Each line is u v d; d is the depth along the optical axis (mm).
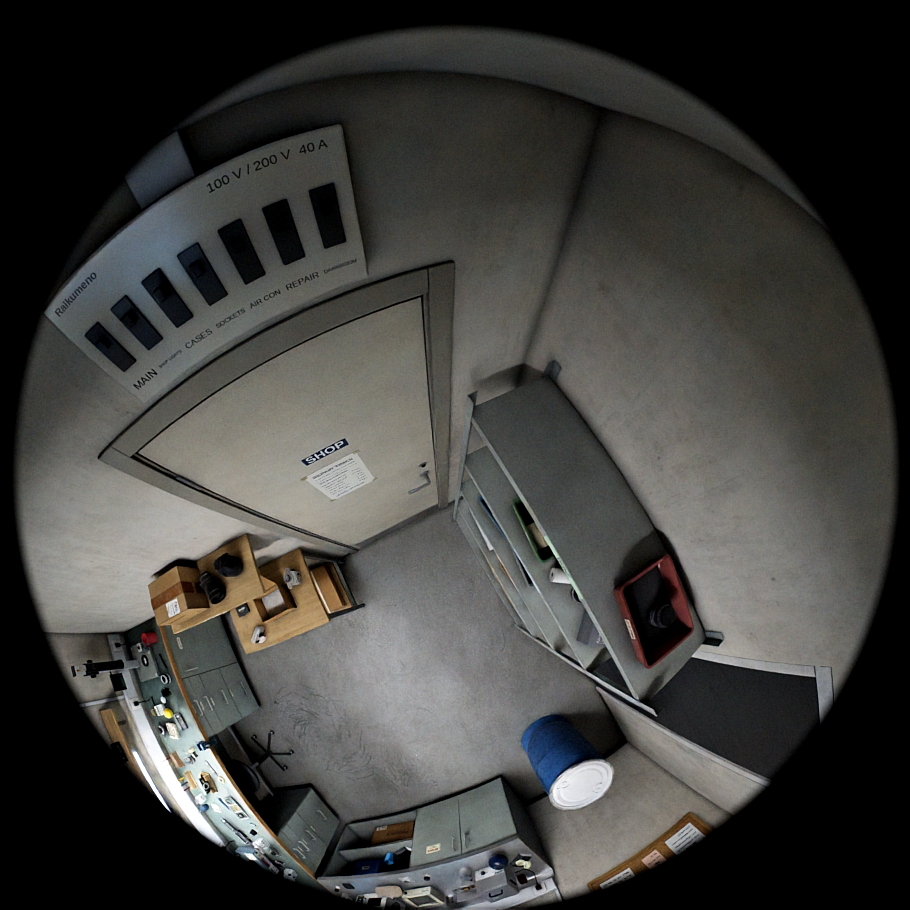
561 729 1462
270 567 1376
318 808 1088
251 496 798
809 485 246
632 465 712
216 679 1302
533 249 526
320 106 134
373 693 1772
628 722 1384
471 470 1136
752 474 366
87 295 105
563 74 91
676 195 242
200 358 301
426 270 463
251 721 1512
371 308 483
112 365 192
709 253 264
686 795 643
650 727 1074
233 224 184
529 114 219
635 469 707
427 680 1843
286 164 160
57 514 251
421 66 107
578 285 577
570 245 519
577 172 349
